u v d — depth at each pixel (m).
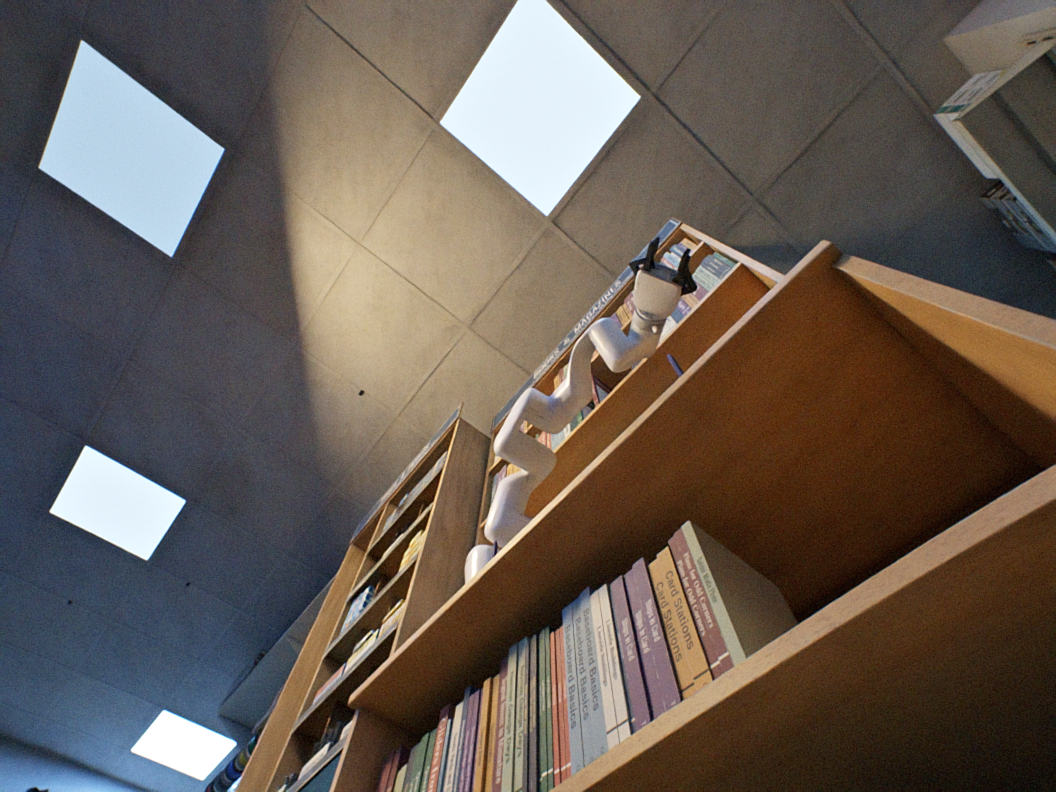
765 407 0.667
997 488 0.701
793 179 2.072
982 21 1.741
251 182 2.154
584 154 2.062
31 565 3.113
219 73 1.994
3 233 2.289
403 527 1.930
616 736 0.525
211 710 3.642
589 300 2.312
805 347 0.631
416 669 0.905
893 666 0.366
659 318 1.134
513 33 1.901
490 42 1.914
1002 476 0.696
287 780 1.232
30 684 3.562
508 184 2.119
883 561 0.759
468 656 0.886
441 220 2.189
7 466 2.814
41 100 2.064
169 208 2.212
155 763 3.906
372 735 0.930
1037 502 0.308
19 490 2.881
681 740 0.410
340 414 2.607
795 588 0.794
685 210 2.136
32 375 2.577
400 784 0.815
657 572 0.624
